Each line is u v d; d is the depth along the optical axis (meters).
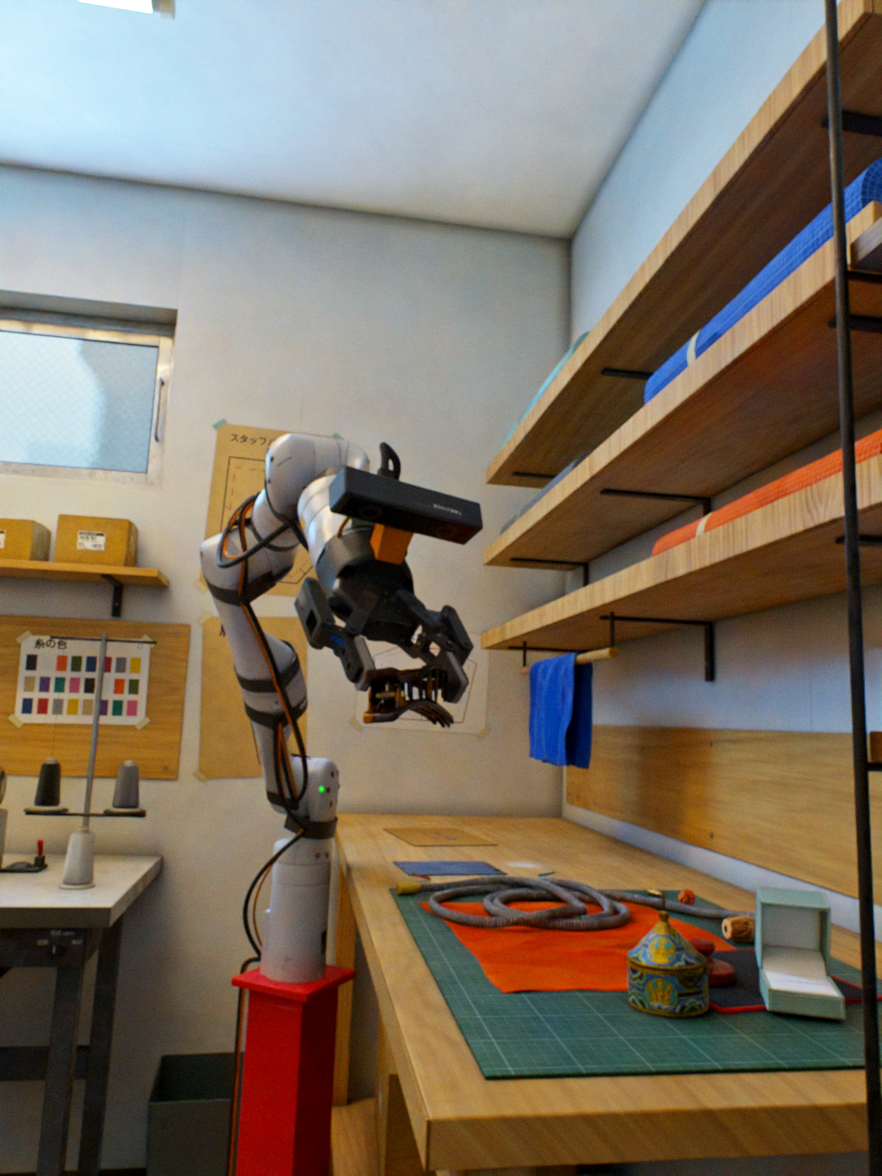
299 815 1.319
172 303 2.205
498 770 2.162
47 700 2.005
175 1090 1.832
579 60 1.772
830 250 0.751
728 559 0.906
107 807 1.997
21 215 2.174
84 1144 1.772
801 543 0.817
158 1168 1.605
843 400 0.534
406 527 0.657
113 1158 1.891
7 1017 1.898
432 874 1.275
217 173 2.190
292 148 2.082
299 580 2.149
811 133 0.874
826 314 0.810
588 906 1.084
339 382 2.247
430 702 0.595
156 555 2.102
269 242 2.273
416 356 2.294
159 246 2.222
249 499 0.991
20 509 2.066
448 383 2.297
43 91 1.922
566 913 0.964
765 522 0.830
